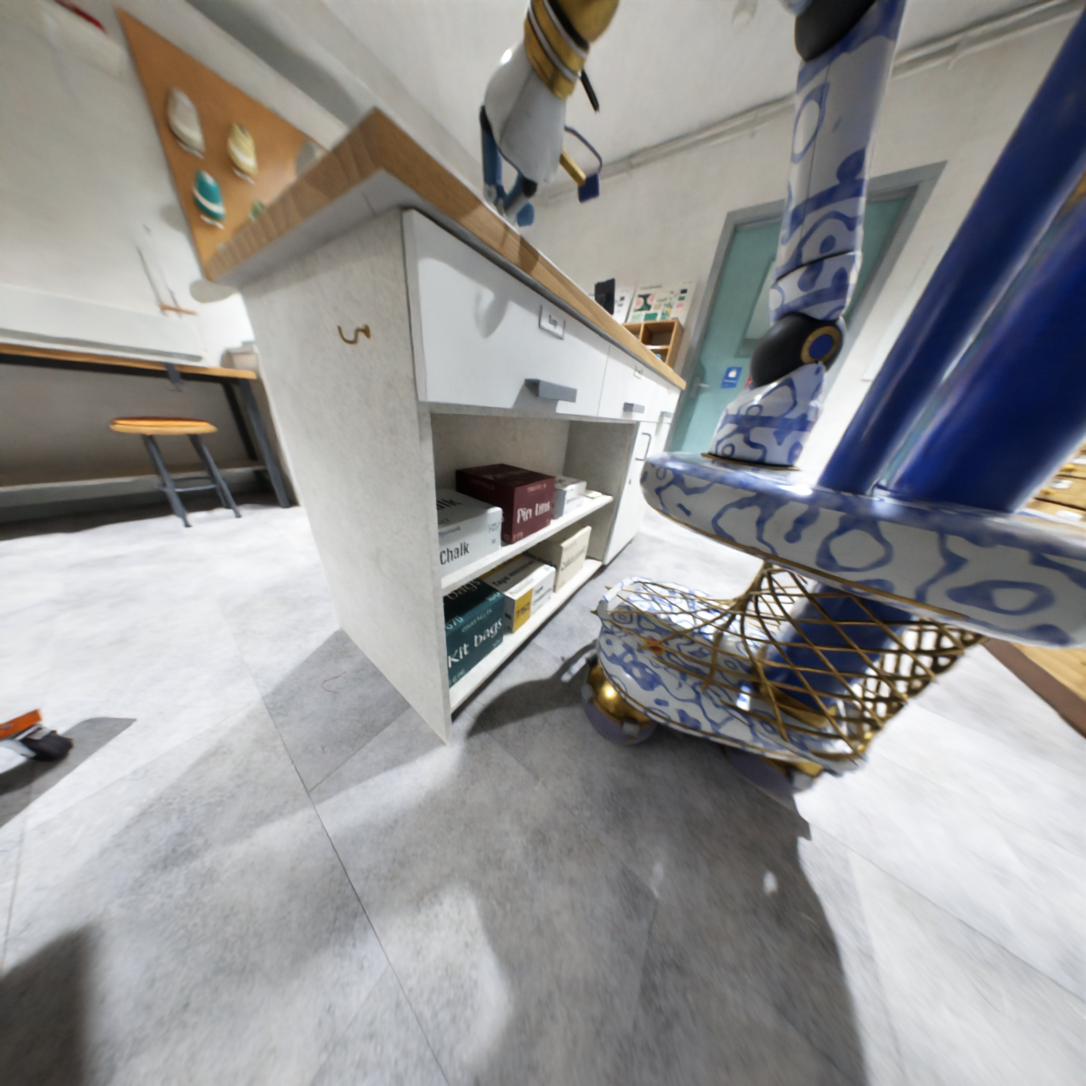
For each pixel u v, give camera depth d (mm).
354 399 393
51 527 1268
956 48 1358
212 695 676
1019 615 253
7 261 1109
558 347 464
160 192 1317
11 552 1083
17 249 1117
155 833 467
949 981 412
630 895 457
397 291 276
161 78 1222
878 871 511
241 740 598
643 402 938
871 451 299
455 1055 332
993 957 436
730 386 2302
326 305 361
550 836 511
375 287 293
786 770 520
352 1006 353
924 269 1577
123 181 1240
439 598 451
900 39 1389
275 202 302
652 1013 368
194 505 1620
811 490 326
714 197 1979
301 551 1290
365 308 314
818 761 425
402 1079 318
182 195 1349
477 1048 337
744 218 1919
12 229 1099
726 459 471
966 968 424
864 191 331
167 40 1206
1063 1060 366
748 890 474
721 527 392
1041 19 1237
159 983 354
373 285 294
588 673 675
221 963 370
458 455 727
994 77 1328
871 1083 341
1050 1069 360
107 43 1034
